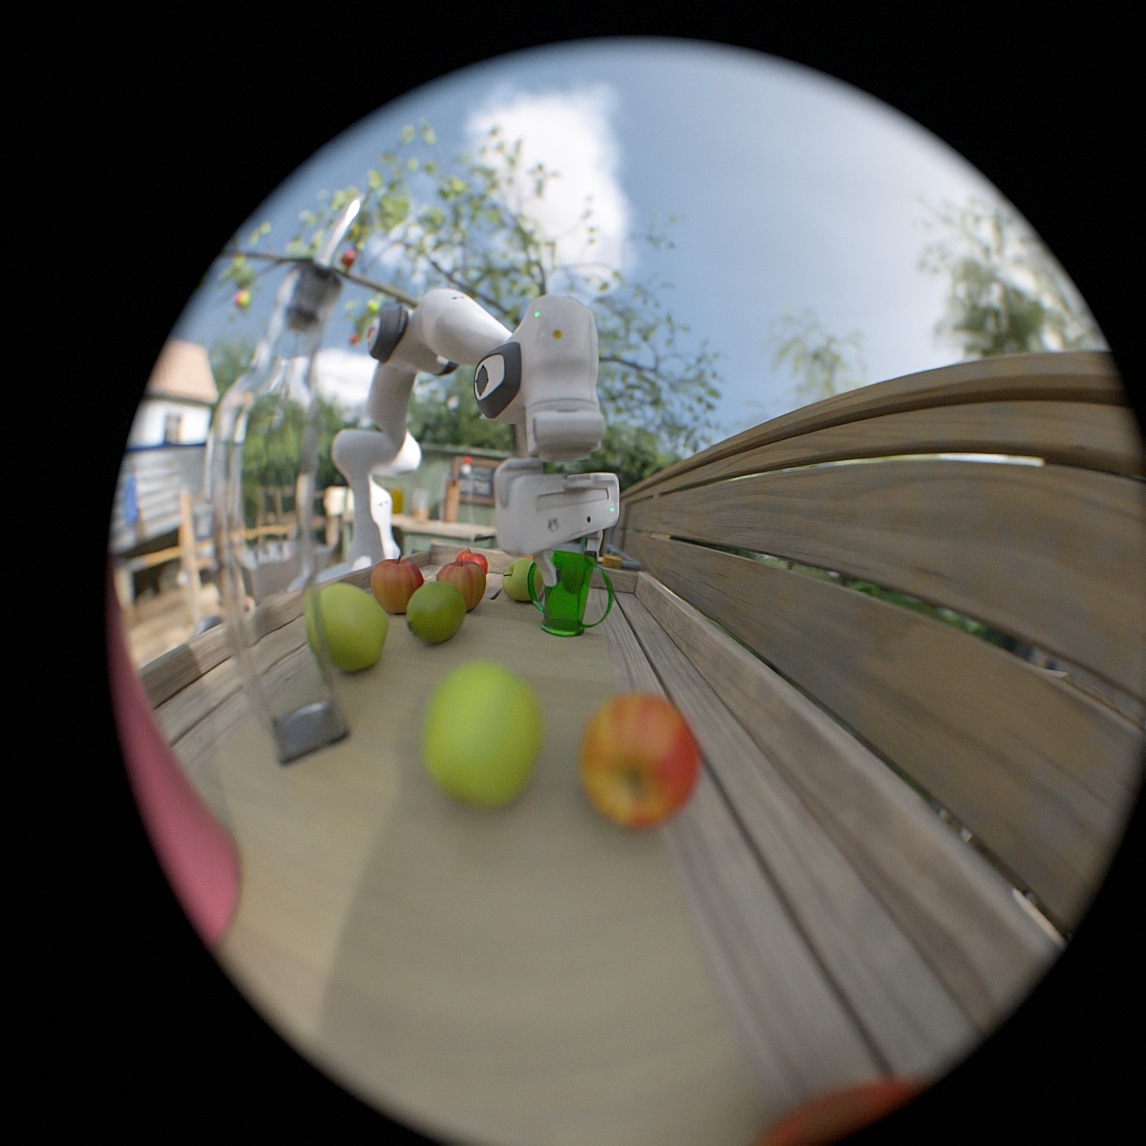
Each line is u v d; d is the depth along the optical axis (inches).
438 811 3.69
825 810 4.96
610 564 25.87
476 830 3.69
